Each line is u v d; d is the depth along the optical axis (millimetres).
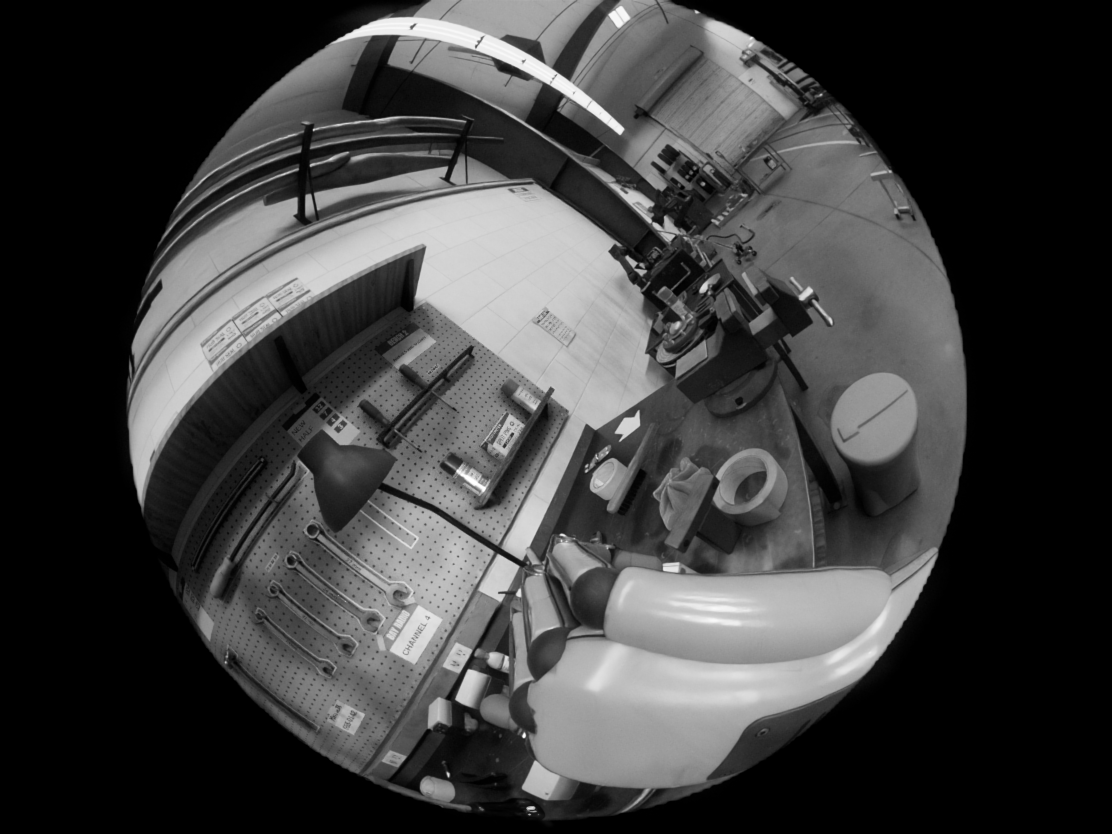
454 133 2398
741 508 312
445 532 706
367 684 383
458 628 584
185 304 440
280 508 499
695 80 5182
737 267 2963
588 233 2410
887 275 756
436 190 1572
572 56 4337
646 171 9228
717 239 4479
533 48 2162
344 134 843
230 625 229
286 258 802
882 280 802
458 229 1443
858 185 1020
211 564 288
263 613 332
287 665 285
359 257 1004
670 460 599
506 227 1712
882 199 688
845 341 1033
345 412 711
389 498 674
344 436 681
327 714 249
